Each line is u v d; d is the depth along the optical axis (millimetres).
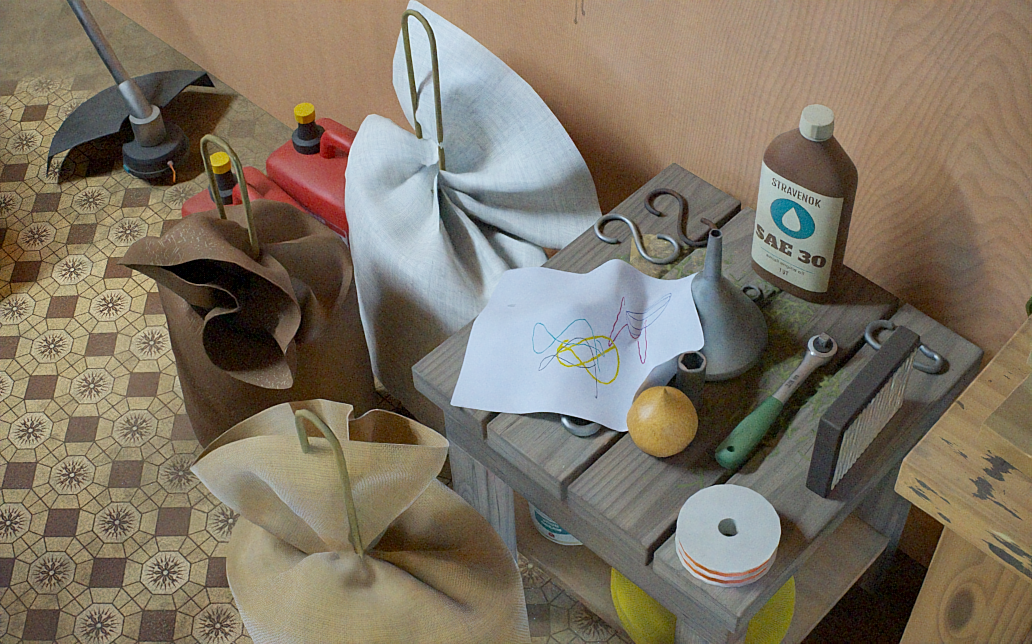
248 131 2433
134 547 1866
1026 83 1275
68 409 2032
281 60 2323
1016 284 1420
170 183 2353
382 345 1912
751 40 1516
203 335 1531
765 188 1429
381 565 1351
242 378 1555
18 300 2186
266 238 1657
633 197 1615
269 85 2403
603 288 1478
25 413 2029
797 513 1318
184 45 2568
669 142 1714
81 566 1847
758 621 1579
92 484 1939
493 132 1731
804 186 1384
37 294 2193
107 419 2016
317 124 2160
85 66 2589
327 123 2188
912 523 1762
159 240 1501
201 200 2084
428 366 1460
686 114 1663
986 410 892
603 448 1387
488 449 1487
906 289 1547
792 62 1489
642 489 1345
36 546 1871
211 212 1728
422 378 1455
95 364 2088
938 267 1492
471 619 1344
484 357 1451
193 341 1661
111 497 1923
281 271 1531
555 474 1362
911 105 1398
